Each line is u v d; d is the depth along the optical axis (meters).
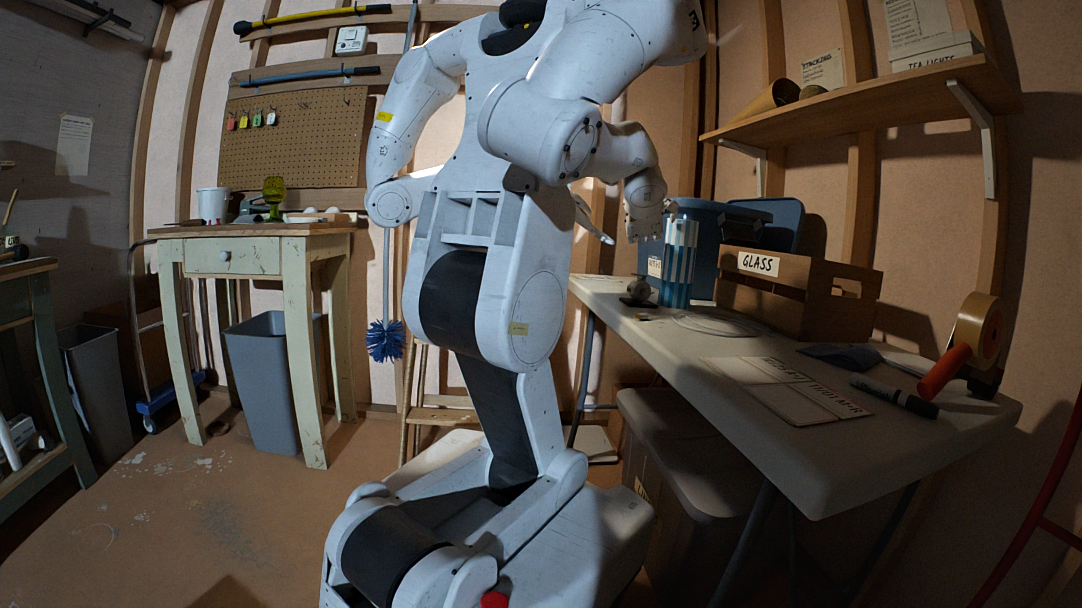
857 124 0.684
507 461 0.733
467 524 0.673
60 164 0.691
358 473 1.243
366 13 1.231
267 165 1.317
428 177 0.692
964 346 0.335
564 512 0.684
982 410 0.310
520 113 0.314
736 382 0.418
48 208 0.673
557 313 0.562
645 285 0.855
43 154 0.574
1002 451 0.381
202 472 0.992
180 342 1.039
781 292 0.737
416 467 0.775
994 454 0.400
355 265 1.573
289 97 1.265
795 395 0.381
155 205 1.323
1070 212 0.242
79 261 0.916
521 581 0.509
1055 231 0.284
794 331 0.646
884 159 0.731
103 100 0.845
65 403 0.597
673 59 0.410
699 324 0.714
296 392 1.143
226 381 1.586
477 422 1.243
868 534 0.690
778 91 0.886
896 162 0.692
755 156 1.137
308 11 1.258
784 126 0.859
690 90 1.519
